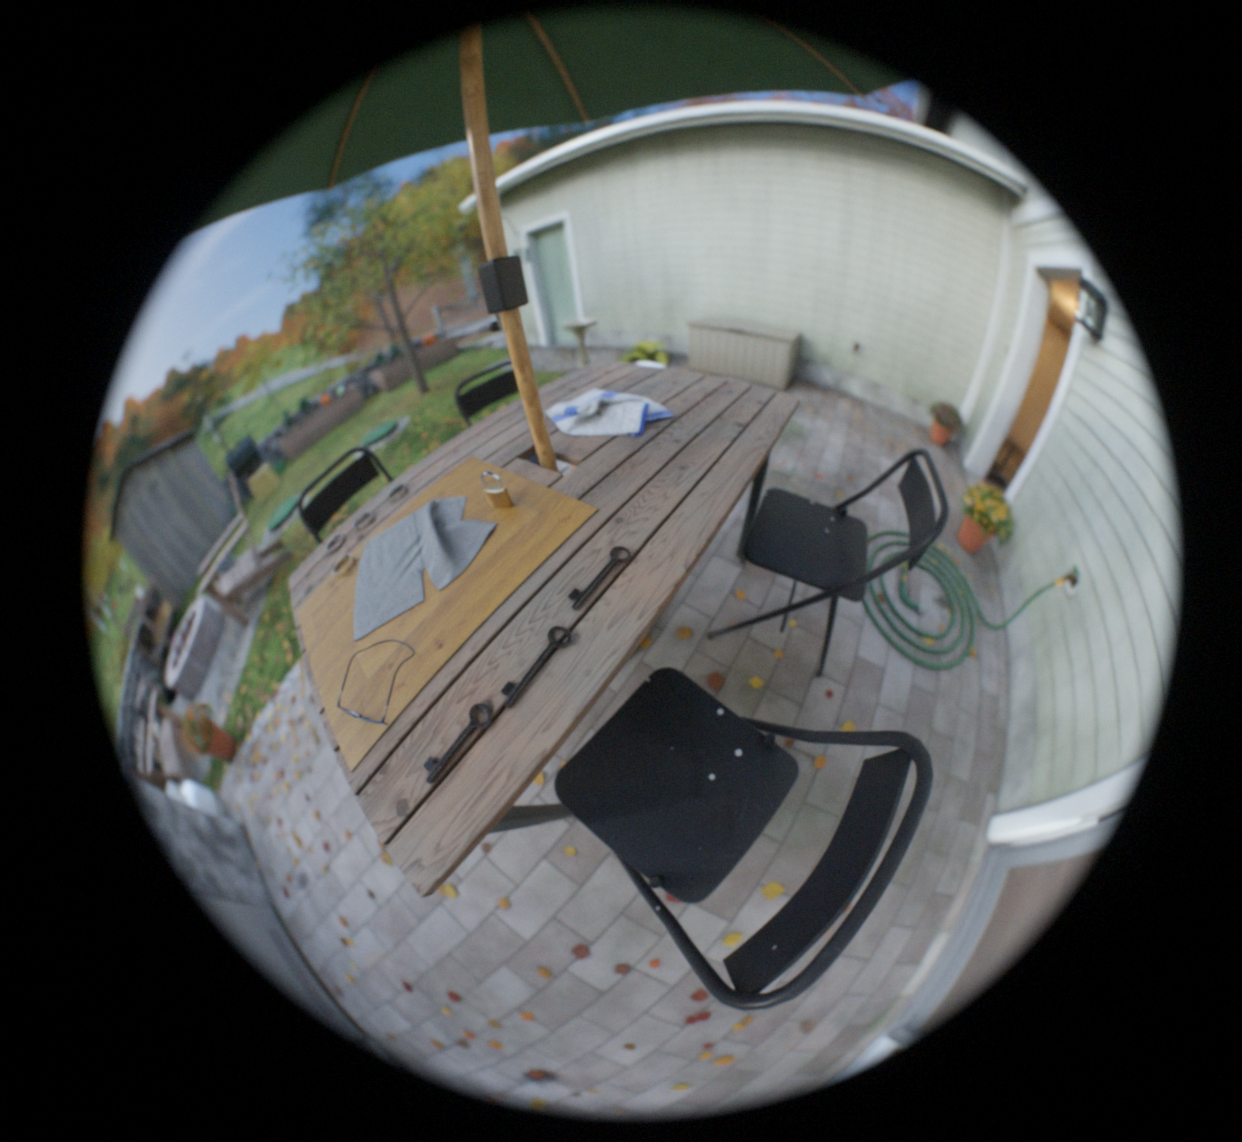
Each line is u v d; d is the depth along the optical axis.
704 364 2.992
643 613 0.429
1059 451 0.591
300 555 1.772
